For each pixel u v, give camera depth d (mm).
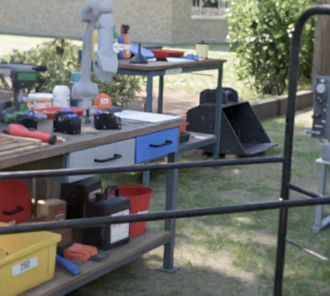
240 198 5177
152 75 5098
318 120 4488
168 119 3516
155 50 6117
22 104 3216
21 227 1577
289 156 2431
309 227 4568
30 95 3569
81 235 3568
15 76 3146
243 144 6990
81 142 2906
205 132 6609
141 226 3600
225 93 6655
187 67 5520
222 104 6669
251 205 1823
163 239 3641
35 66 6078
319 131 4495
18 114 3199
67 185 3686
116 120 3193
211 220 4635
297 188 2393
